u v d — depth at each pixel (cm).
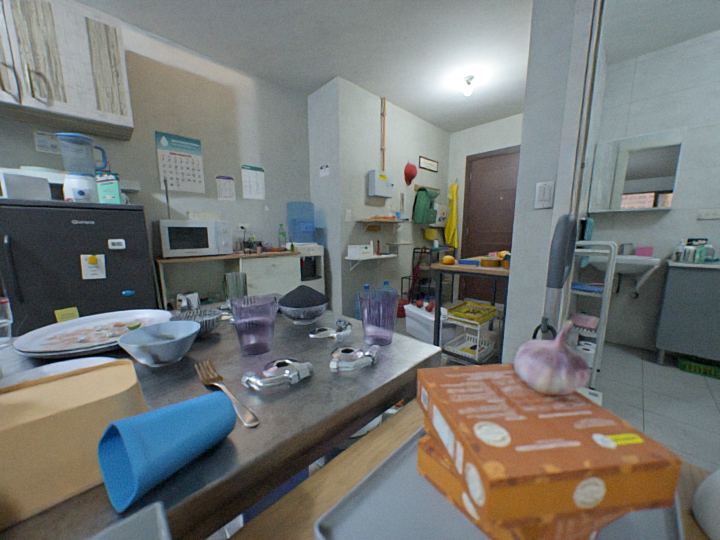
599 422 20.1
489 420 20.3
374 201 292.6
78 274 134.7
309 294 65.5
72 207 131.2
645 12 173.2
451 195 379.6
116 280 144.9
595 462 16.6
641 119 219.2
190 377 42.8
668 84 207.2
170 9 169.1
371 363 45.6
